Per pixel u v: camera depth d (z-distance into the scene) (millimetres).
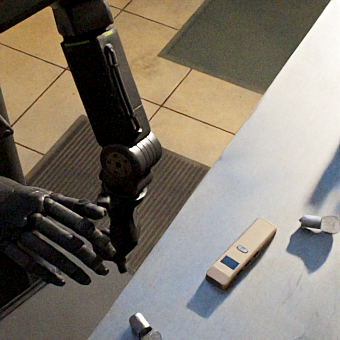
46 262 1547
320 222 904
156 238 1894
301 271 886
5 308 1492
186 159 2044
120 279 1546
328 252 901
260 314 853
